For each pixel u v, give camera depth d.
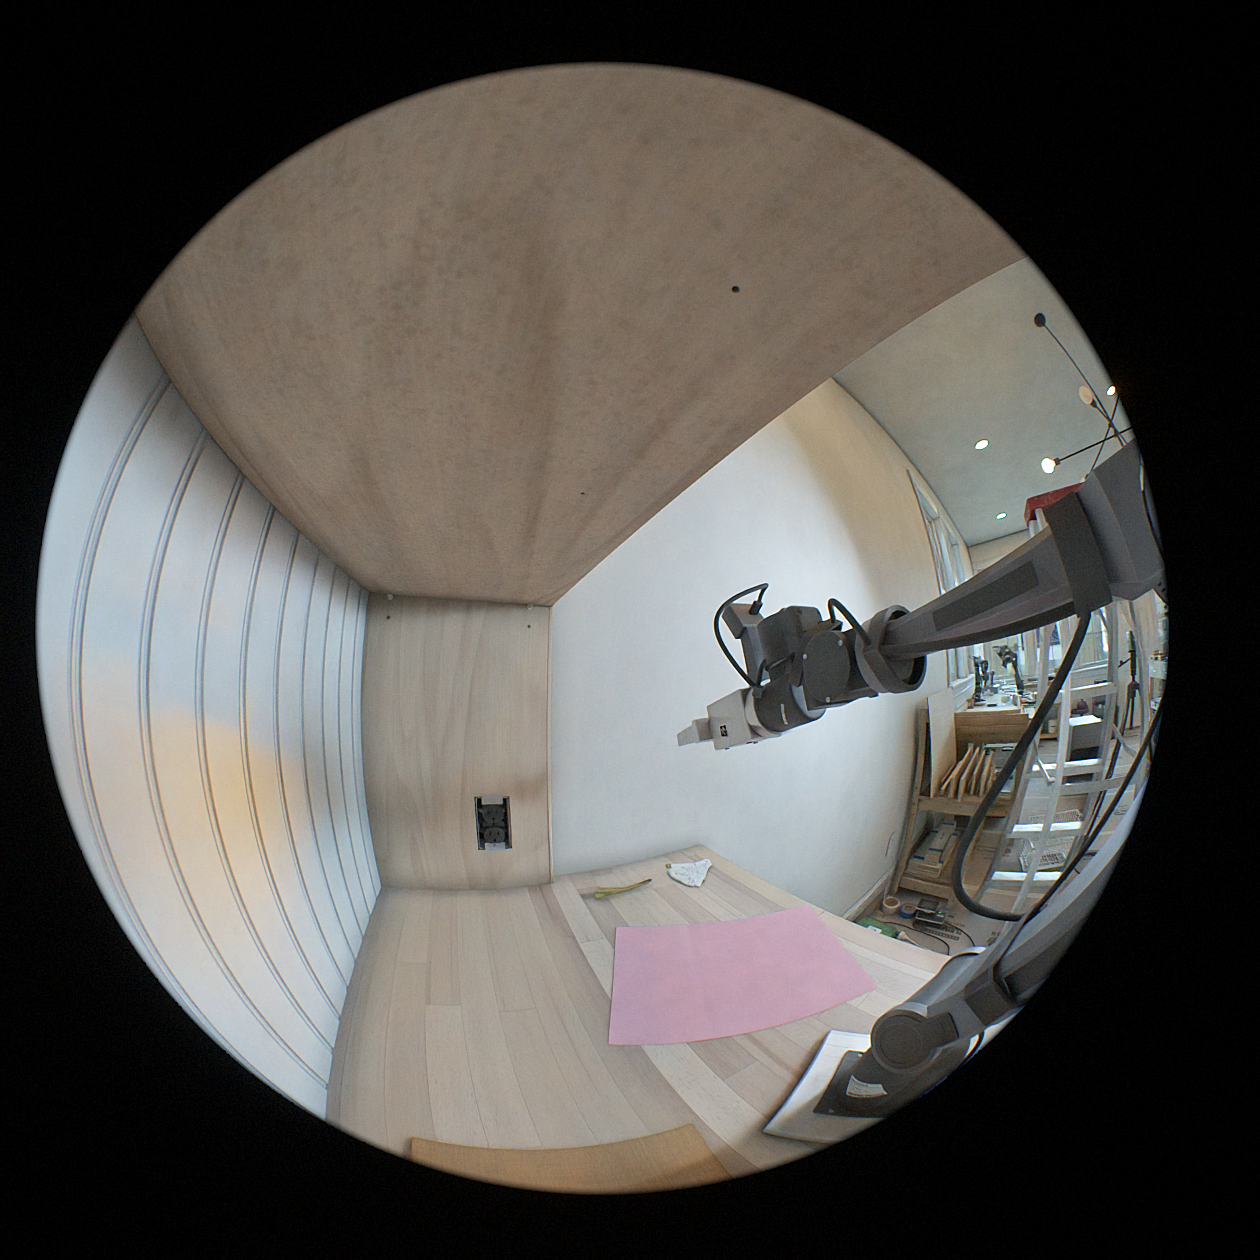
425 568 0.334
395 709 0.426
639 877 0.489
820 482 0.994
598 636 0.589
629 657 0.605
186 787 0.066
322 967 0.120
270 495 0.147
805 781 0.751
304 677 0.241
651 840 0.569
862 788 0.877
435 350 0.085
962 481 1.886
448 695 0.459
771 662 0.297
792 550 0.841
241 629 0.141
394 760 0.412
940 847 0.878
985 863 0.692
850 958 0.188
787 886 0.695
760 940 0.280
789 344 0.079
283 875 0.136
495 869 0.436
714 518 0.737
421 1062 0.079
